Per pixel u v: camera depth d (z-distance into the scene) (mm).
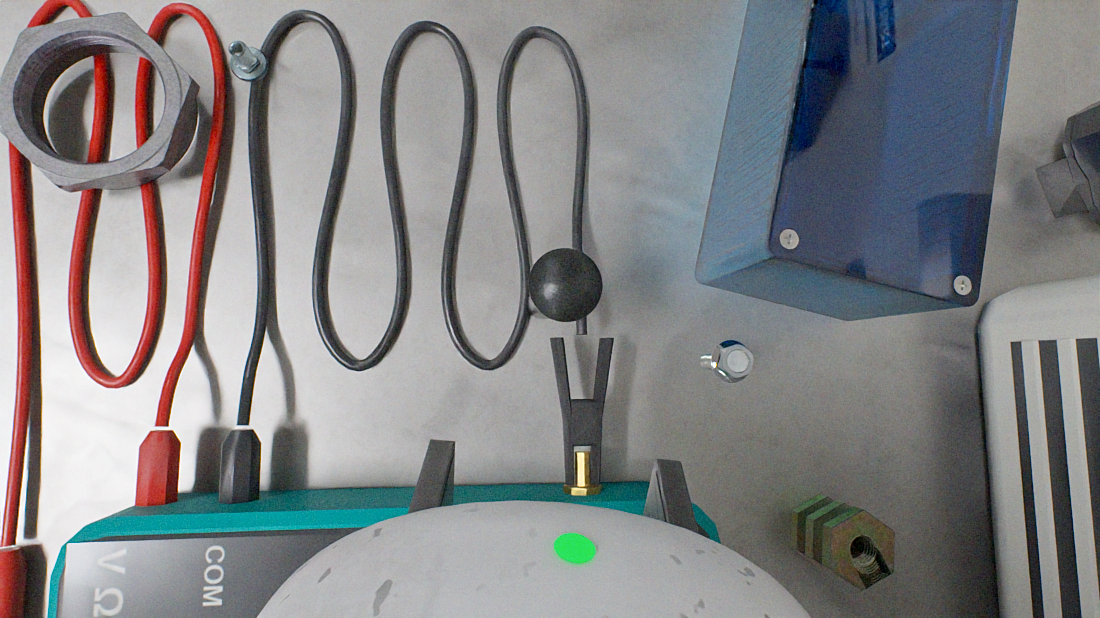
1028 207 250
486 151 222
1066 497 188
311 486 202
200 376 201
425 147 219
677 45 237
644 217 227
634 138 230
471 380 213
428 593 61
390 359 210
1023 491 202
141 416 198
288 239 210
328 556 72
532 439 213
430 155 219
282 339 206
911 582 226
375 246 213
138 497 176
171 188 206
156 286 199
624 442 217
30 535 190
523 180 223
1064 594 188
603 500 183
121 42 194
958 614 227
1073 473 183
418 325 212
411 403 209
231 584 161
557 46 228
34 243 199
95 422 196
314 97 216
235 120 211
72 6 205
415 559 65
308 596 66
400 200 216
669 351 223
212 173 203
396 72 221
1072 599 185
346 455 205
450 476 100
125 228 203
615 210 226
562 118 227
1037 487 195
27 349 192
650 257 226
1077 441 182
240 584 161
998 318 214
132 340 200
